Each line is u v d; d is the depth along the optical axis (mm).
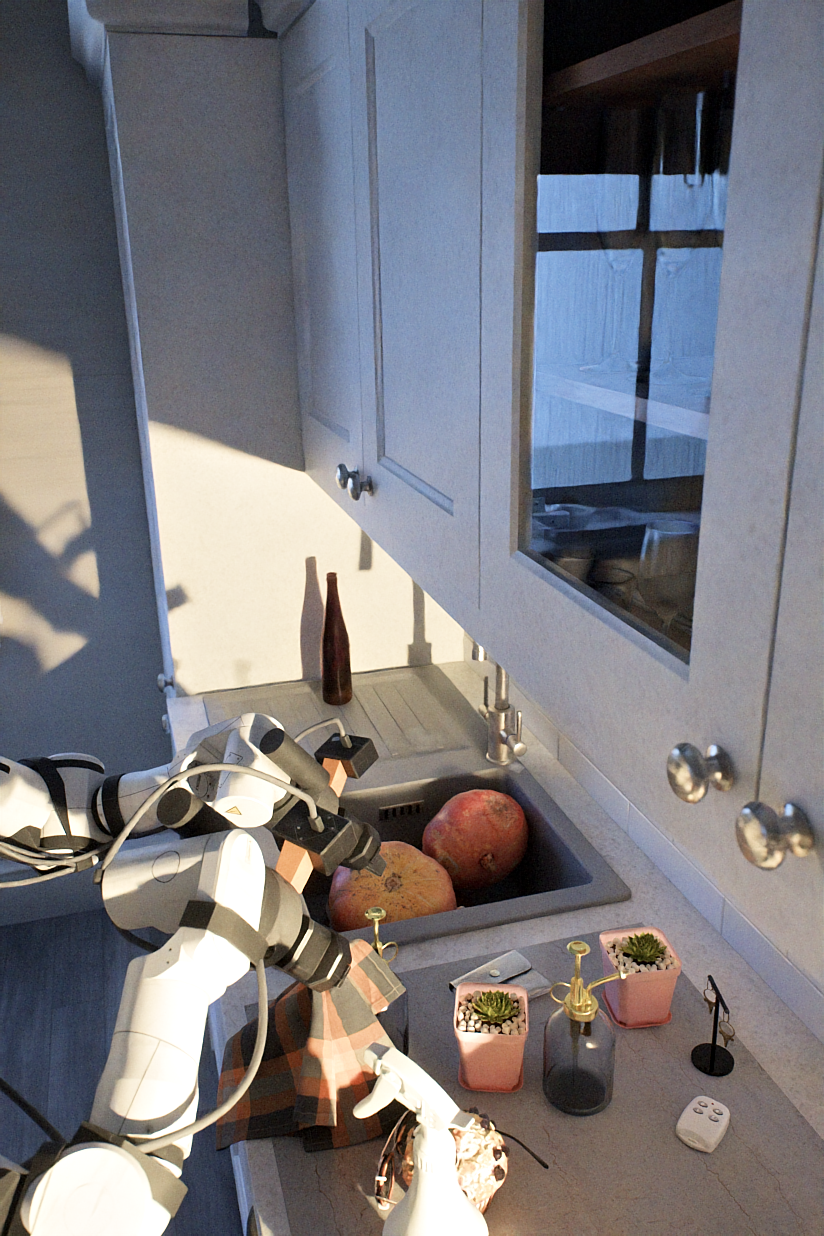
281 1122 1072
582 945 1052
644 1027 1207
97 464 2607
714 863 714
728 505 642
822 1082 1126
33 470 2569
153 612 2769
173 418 1956
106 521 2658
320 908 1738
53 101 2334
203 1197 2064
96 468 2610
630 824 1584
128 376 2562
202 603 2086
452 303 1118
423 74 1127
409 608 2220
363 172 1374
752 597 628
